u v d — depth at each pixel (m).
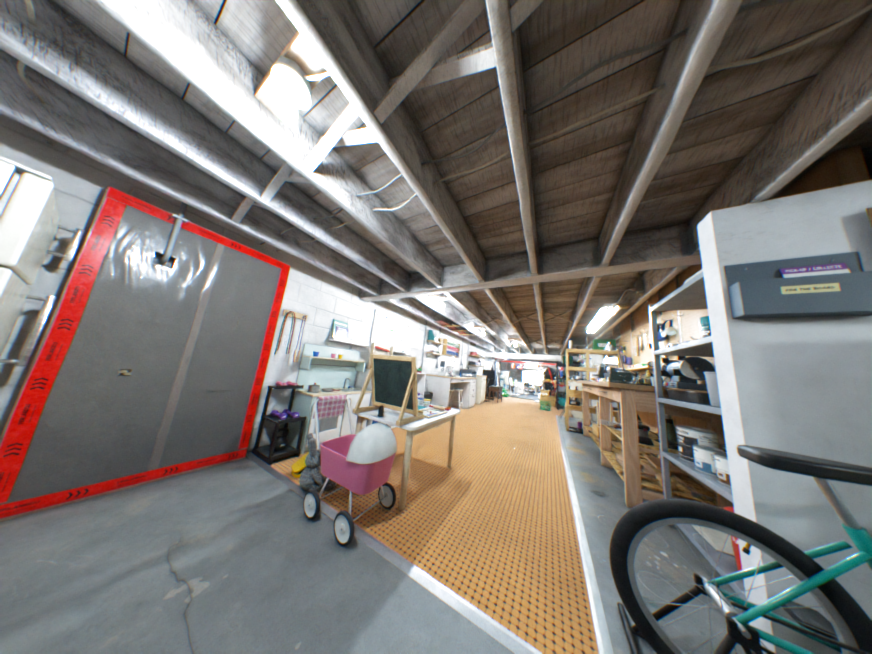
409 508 1.234
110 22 0.693
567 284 2.258
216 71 0.674
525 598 0.795
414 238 1.665
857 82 0.570
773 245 0.820
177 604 0.679
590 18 0.597
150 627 0.619
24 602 0.648
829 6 0.545
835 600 0.493
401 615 0.708
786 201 0.825
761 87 0.698
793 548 0.533
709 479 0.994
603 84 0.726
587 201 1.201
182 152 0.891
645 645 0.690
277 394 1.905
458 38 0.656
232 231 1.630
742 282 0.801
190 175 1.198
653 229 1.358
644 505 0.680
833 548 0.524
